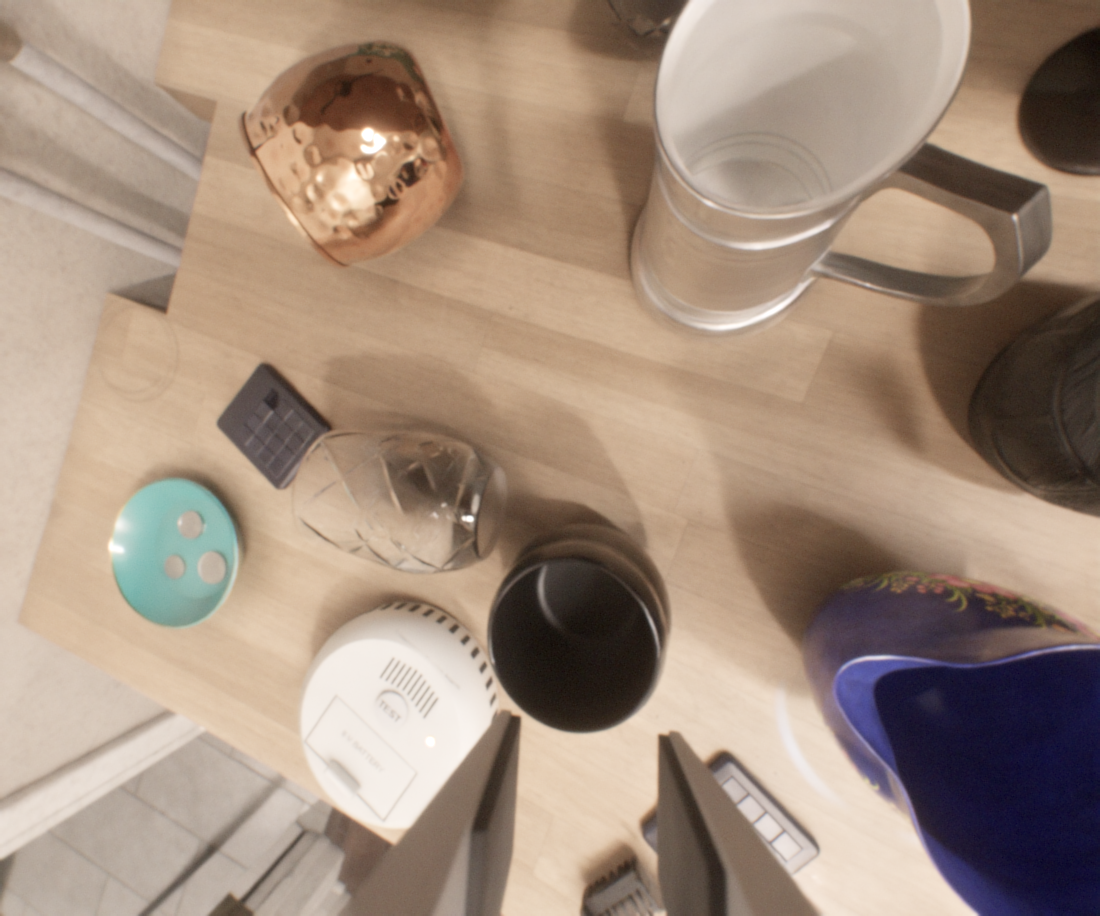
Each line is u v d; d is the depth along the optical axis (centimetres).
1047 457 19.3
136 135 33.0
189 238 35.9
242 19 34.3
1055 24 23.4
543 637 28.3
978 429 22.3
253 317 34.7
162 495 35.3
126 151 36.3
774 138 23.8
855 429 25.5
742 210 15.3
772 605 26.6
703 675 27.6
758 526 26.7
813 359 25.9
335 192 24.1
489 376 30.4
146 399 37.2
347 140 23.0
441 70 30.8
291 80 23.0
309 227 25.4
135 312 37.2
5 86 29.9
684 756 7.3
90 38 32.6
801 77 19.9
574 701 23.2
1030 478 20.6
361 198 24.5
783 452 26.3
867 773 18.0
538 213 29.5
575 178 28.9
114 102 31.6
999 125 23.9
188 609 35.0
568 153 28.9
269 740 35.0
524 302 29.8
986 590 18.0
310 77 22.8
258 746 35.2
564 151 29.0
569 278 29.1
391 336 32.1
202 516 35.5
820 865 26.4
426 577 31.8
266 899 131.1
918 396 24.8
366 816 28.6
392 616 29.4
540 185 29.4
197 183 41.3
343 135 22.9
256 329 34.7
